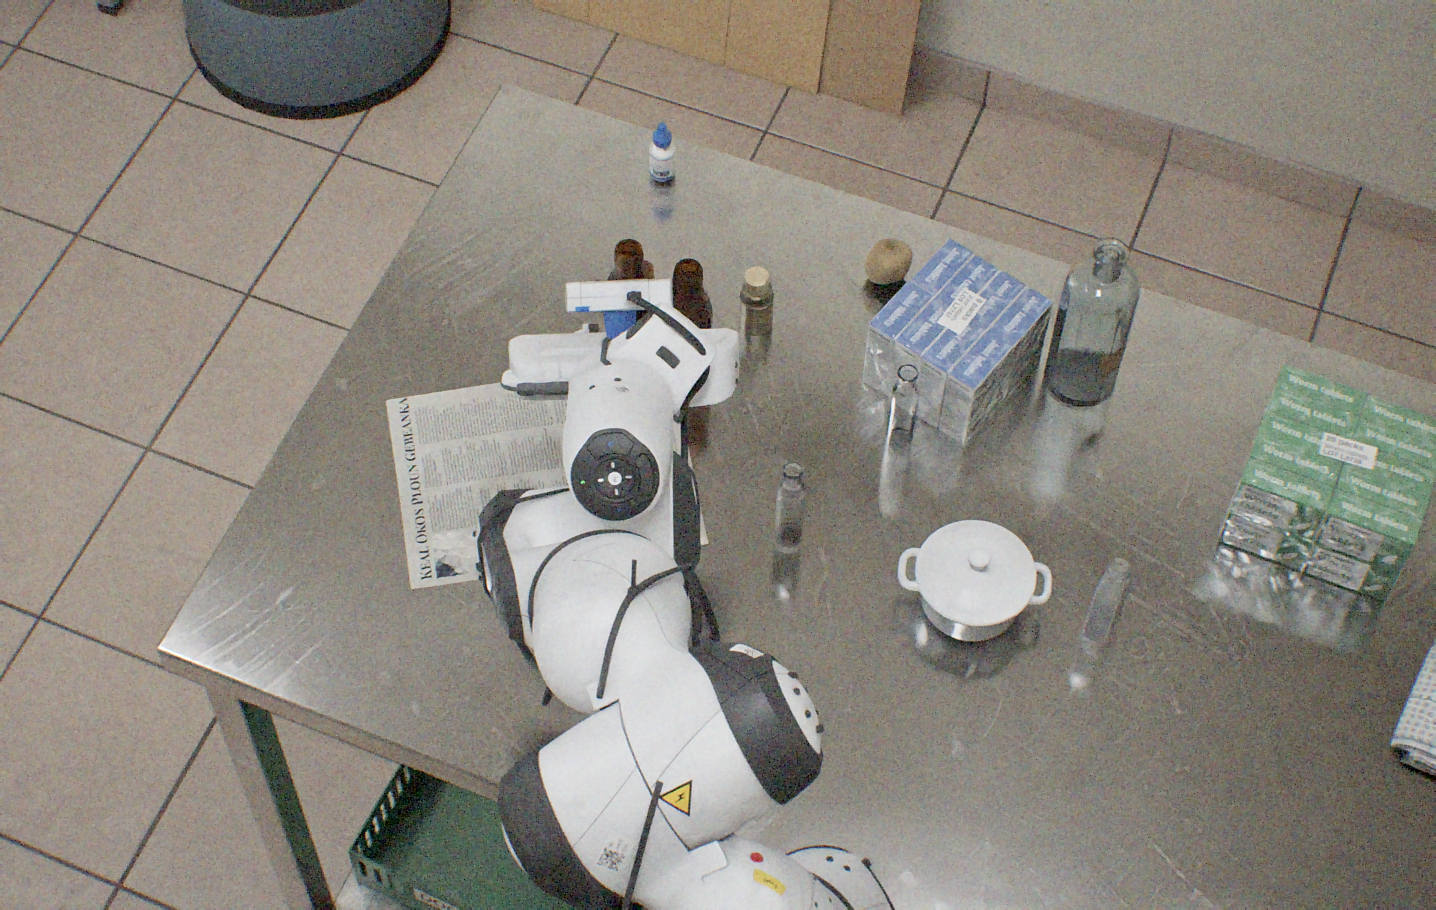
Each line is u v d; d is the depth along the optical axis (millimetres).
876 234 2339
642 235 2335
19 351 3352
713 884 1462
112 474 3236
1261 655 2075
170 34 3706
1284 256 3478
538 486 2166
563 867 1458
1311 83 3343
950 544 2061
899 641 2079
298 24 3450
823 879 1609
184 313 3394
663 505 1794
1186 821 1983
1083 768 2010
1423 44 3201
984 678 2059
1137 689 2054
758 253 2324
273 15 3448
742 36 3622
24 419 3286
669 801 1444
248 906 2880
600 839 1452
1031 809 1988
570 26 3723
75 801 2956
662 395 1856
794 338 2265
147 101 3626
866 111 3629
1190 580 2118
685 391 1885
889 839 1971
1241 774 2008
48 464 3244
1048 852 1966
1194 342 2269
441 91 3642
